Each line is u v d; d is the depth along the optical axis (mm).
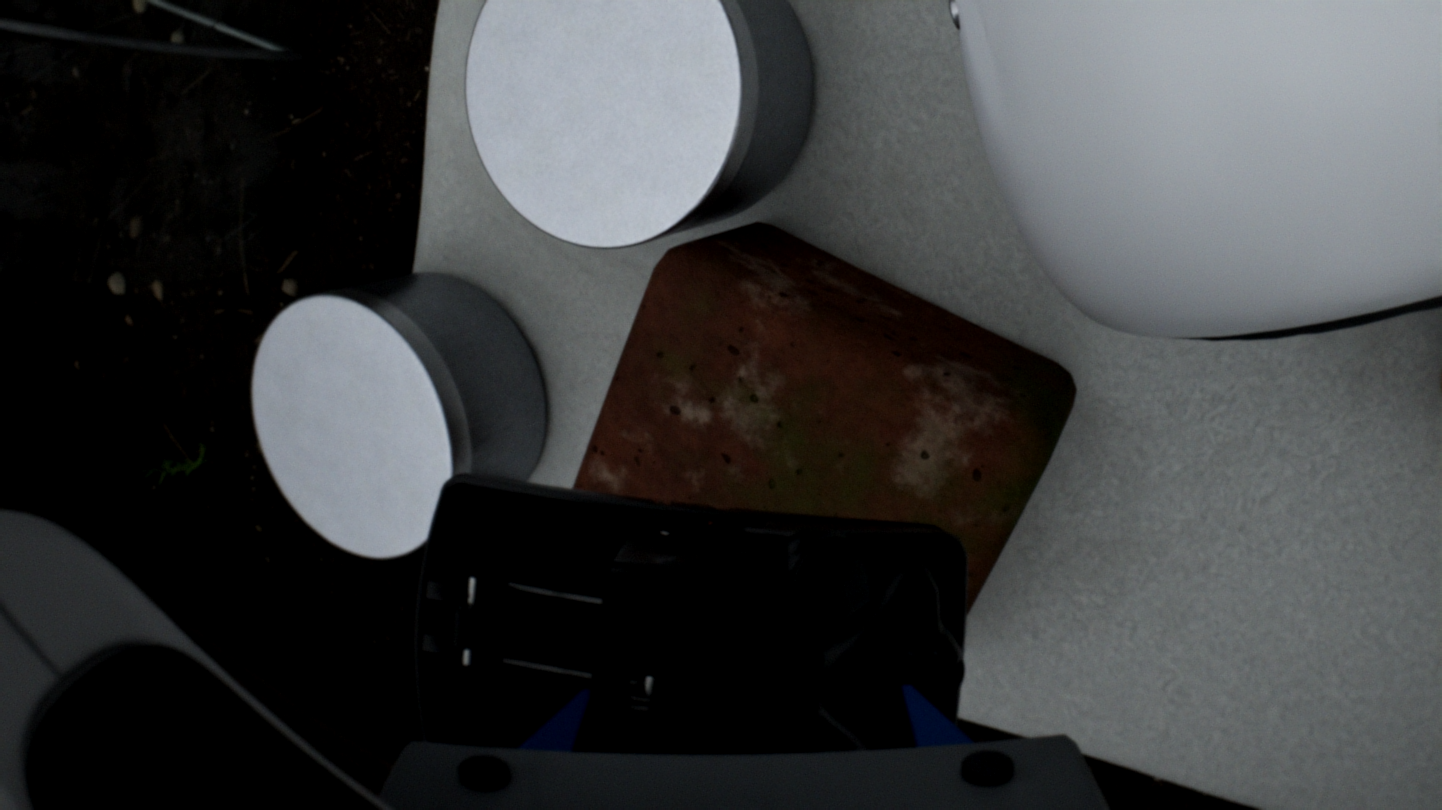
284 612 378
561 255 346
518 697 179
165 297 385
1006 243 316
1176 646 301
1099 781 306
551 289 347
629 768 117
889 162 324
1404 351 291
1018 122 159
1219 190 136
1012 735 312
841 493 257
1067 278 164
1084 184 149
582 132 285
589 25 285
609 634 147
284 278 376
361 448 300
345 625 368
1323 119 128
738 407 263
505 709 178
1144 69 139
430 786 107
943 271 320
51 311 410
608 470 270
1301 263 134
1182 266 143
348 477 302
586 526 193
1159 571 303
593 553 192
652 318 269
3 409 417
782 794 114
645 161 280
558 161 286
